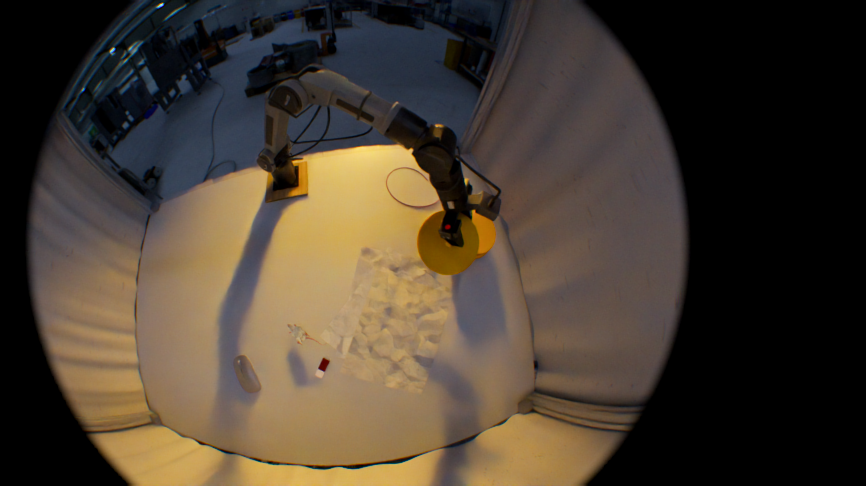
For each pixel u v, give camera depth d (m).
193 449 0.263
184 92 3.066
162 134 2.313
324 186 0.636
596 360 0.181
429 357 0.449
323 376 0.440
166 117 2.610
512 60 0.291
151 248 0.575
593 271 0.237
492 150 0.560
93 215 0.293
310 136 1.856
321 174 0.654
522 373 0.402
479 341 0.455
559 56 0.149
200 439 0.320
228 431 0.354
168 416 0.331
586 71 0.104
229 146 1.893
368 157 0.677
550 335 0.369
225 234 0.585
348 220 0.590
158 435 0.226
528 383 0.385
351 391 0.425
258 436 0.360
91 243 0.281
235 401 0.400
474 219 0.497
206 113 2.305
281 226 0.589
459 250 0.435
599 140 0.166
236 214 0.610
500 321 0.470
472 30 1.619
